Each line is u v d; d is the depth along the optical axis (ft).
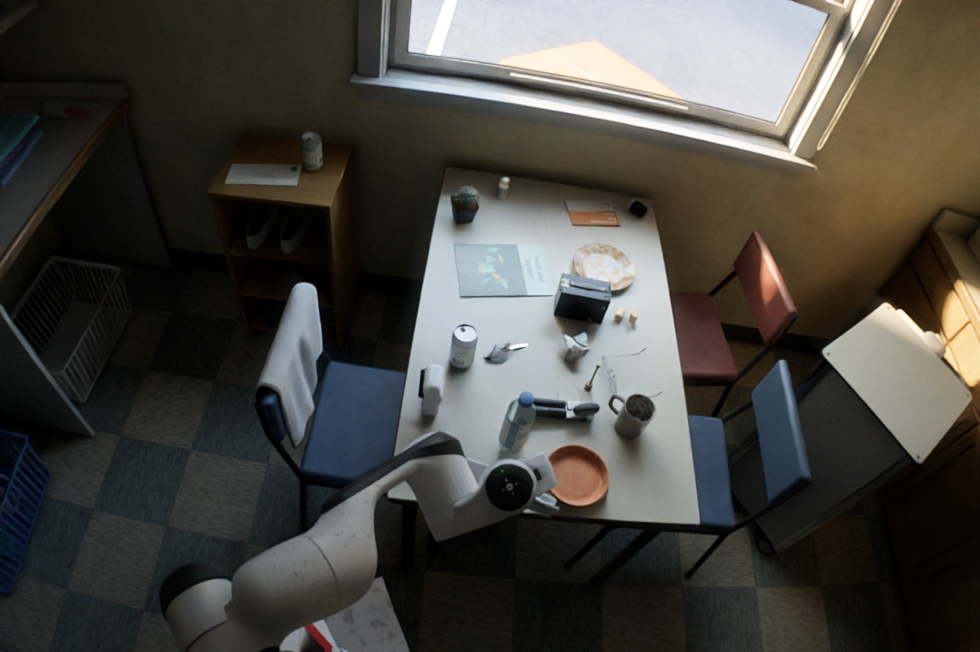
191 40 5.539
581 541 6.769
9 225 4.586
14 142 4.907
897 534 6.819
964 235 6.931
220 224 6.141
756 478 6.662
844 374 5.156
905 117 5.800
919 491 6.608
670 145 6.403
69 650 4.901
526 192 6.645
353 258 7.762
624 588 6.475
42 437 6.276
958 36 4.924
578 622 6.163
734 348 8.999
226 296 8.106
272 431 4.580
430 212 7.420
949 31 4.904
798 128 6.179
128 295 7.821
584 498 4.485
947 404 5.145
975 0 4.574
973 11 4.671
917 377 5.301
